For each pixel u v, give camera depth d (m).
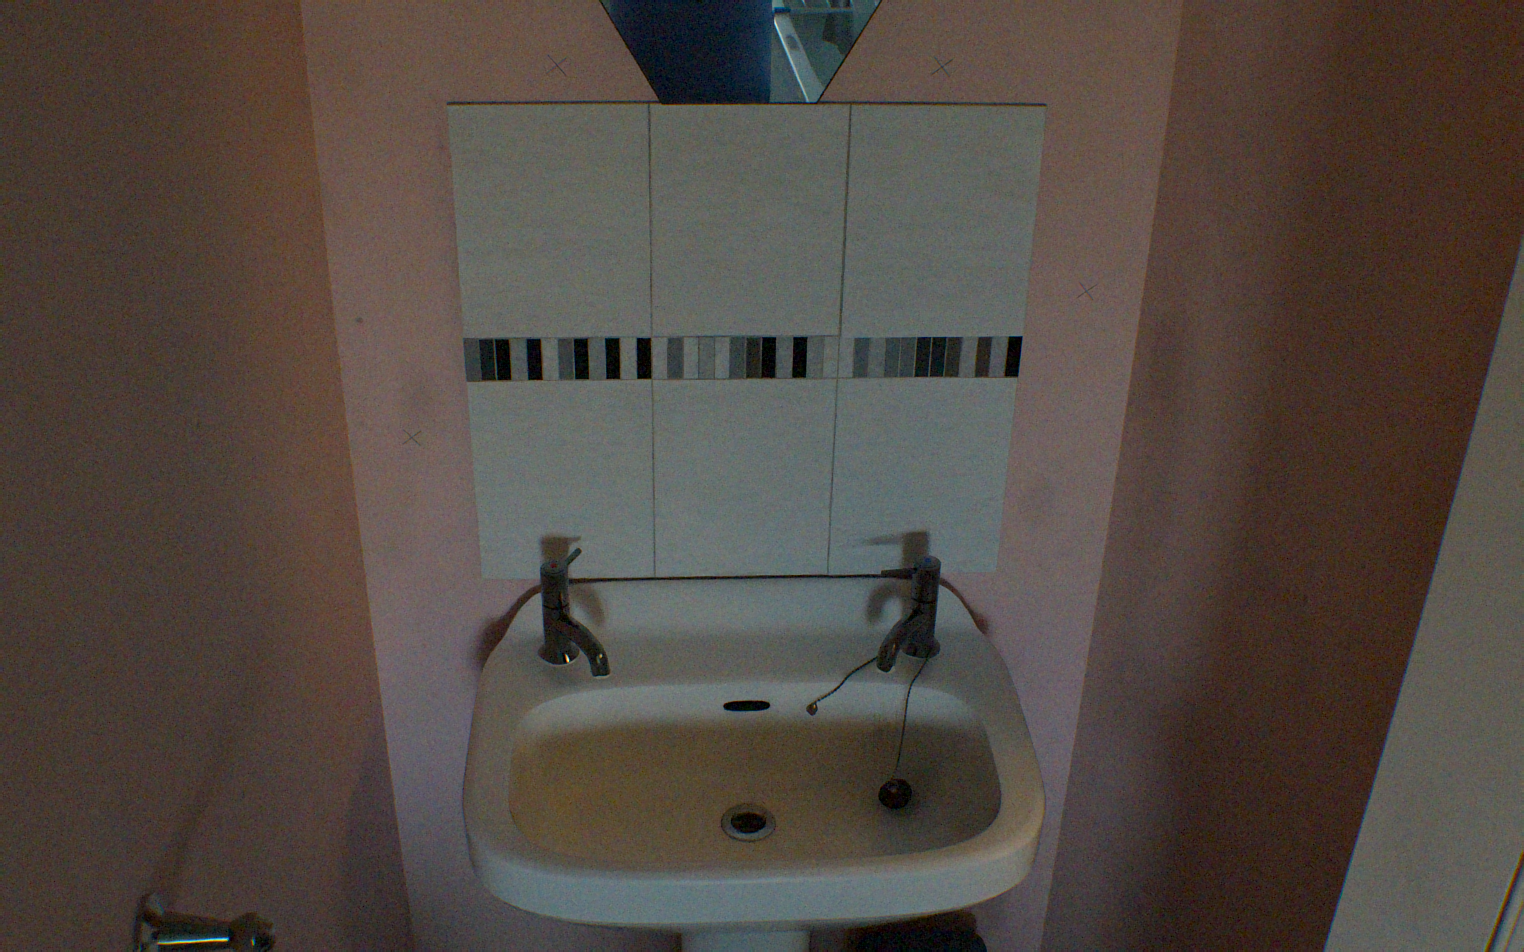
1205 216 1.664
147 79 1.089
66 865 0.922
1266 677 1.732
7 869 0.835
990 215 1.716
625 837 1.822
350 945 1.772
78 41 0.954
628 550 1.906
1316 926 1.737
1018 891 2.245
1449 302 1.396
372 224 1.692
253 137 1.387
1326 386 1.558
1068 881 2.197
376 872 1.948
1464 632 1.179
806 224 1.711
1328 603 1.619
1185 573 1.824
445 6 1.580
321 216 1.676
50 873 0.896
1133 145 1.697
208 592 1.238
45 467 0.902
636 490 1.866
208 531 1.241
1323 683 1.650
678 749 1.882
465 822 1.641
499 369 1.777
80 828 0.947
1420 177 1.395
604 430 1.823
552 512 1.874
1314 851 1.716
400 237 1.701
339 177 1.663
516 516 1.873
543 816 1.802
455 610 1.947
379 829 1.976
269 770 1.423
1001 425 1.851
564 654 1.859
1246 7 1.541
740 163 1.672
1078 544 1.952
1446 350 1.411
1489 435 1.112
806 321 1.770
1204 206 1.662
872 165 1.679
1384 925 1.326
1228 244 1.642
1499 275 1.340
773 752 1.892
